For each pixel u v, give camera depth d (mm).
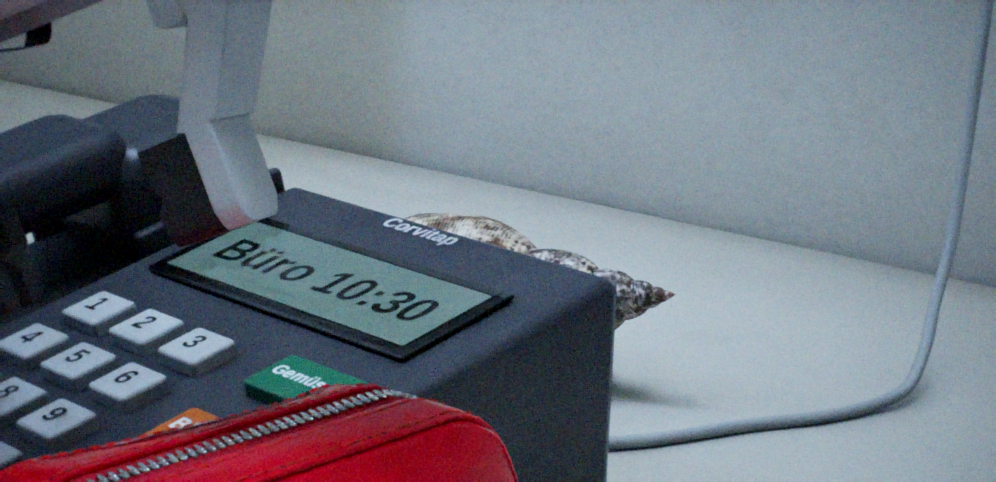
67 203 651
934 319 749
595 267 713
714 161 955
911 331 810
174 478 384
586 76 991
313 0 1087
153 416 560
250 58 400
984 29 753
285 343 585
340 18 1078
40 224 648
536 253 717
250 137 404
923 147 892
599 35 983
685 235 941
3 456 545
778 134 934
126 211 664
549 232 936
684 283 863
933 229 895
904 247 904
